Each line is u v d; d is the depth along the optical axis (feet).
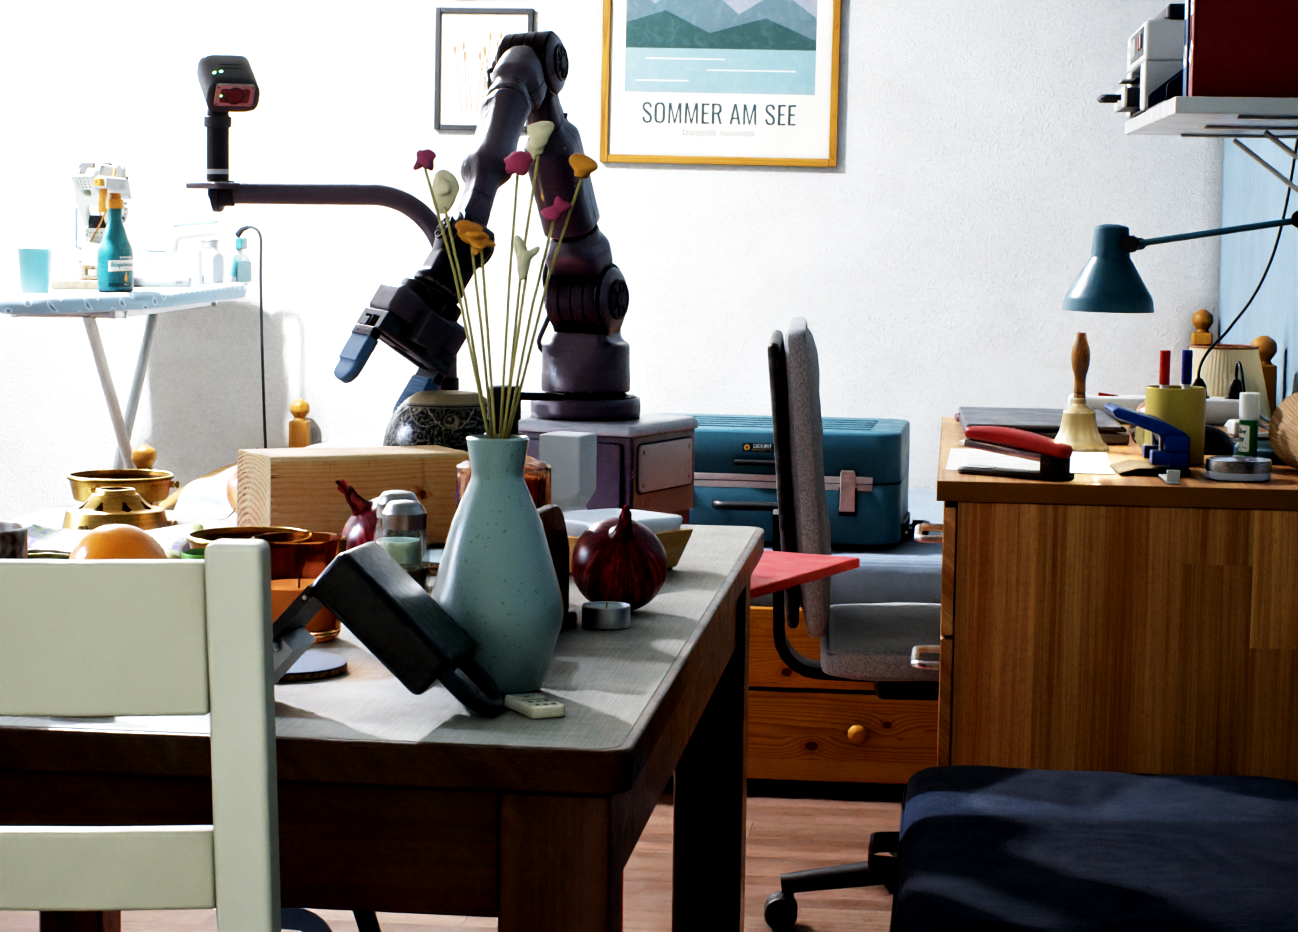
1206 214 19.567
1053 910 8.089
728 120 19.915
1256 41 10.473
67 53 20.524
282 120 20.365
